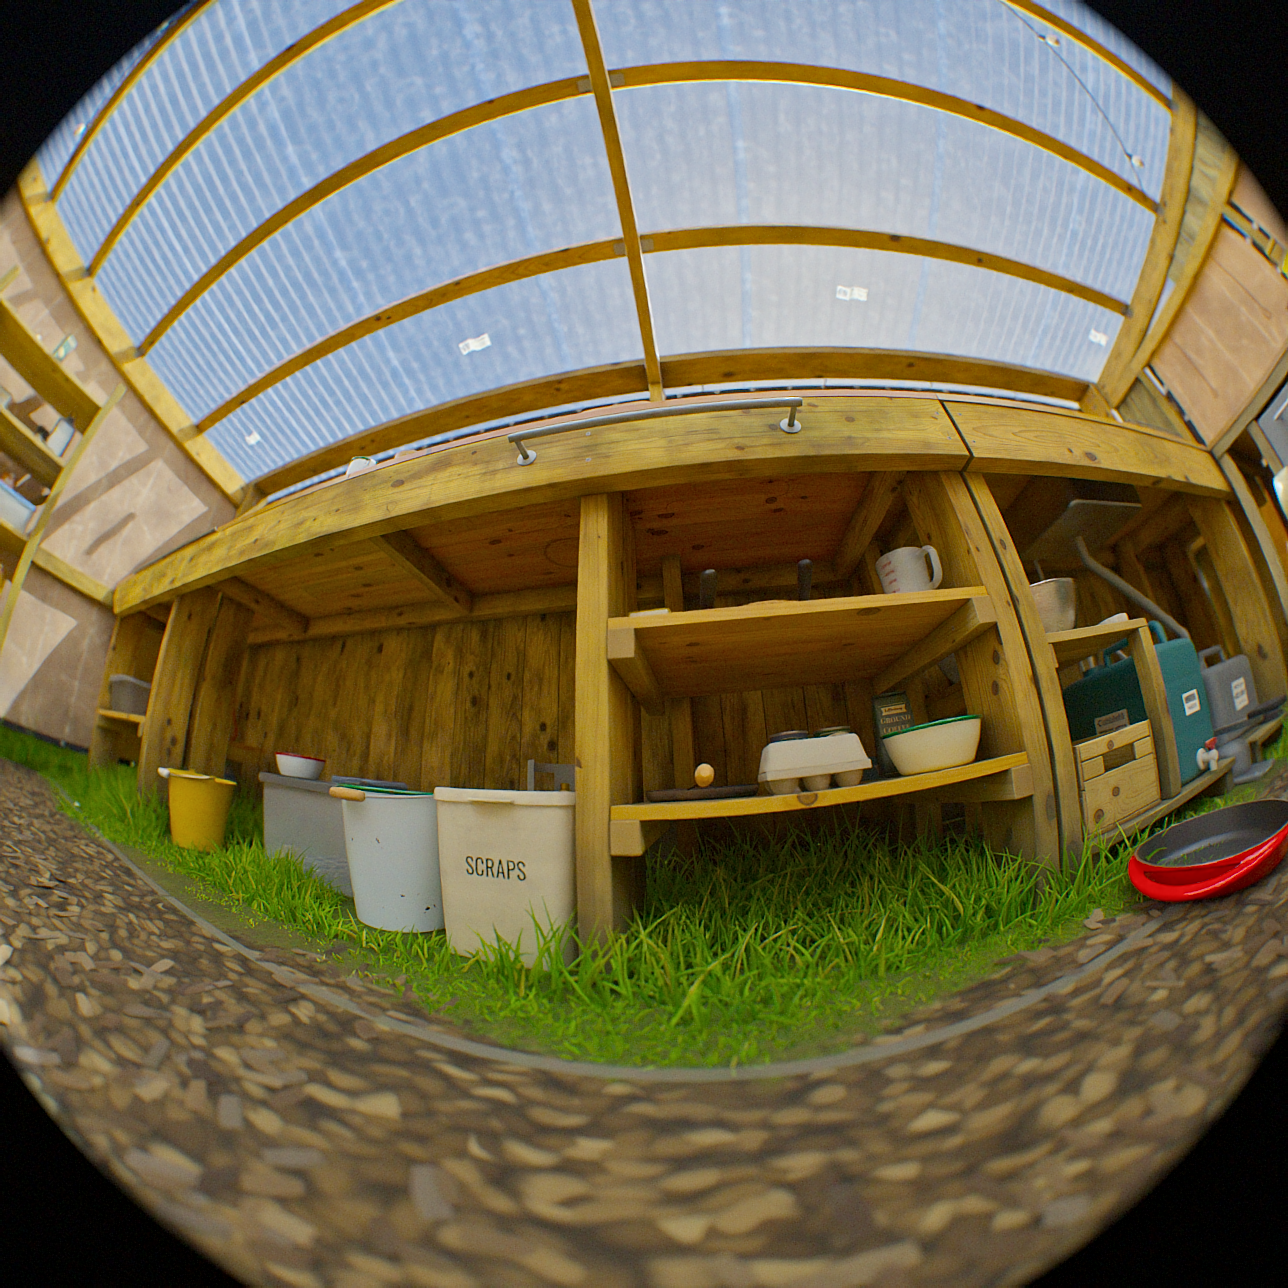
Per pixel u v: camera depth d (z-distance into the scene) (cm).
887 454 60.8
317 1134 10.0
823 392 67.4
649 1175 12.5
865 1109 15.4
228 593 107.9
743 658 76.4
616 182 84.6
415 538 104.1
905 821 83.7
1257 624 36.6
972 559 57.2
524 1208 9.0
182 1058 9.3
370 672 138.5
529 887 52.4
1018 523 89.5
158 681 79.8
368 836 59.0
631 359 156.6
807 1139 14.0
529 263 116.2
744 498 95.5
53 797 42.2
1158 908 18.8
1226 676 41.9
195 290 85.2
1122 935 19.6
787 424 65.0
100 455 88.7
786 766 55.9
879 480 81.5
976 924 37.4
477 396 164.2
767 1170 11.8
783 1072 22.6
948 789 60.7
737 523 104.7
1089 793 41.7
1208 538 54.9
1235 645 61.7
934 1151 8.9
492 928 51.1
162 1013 12.3
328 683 140.2
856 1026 27.1
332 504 78.2
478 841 55.8
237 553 81.2
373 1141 11.5
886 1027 25.4
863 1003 31.2
